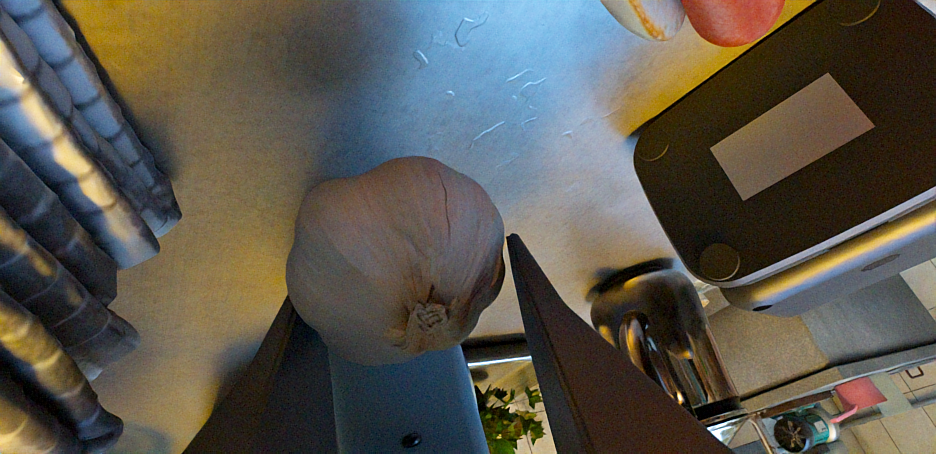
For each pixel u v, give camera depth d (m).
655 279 0.309
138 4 0.106
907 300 2.356
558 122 0.176
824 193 0.146
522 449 1.731
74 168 0.101
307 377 0.115
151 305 0.207
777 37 0.164
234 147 0.146
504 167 0.191
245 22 0.115
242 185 0.161
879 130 0.140
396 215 0.101
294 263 0.107
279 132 0.146
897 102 0.139
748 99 0.166
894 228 0.170
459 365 0.169
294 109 0.140
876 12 0.147
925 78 0.136
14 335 0.081
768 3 0.100
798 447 2.002
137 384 0.271
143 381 0.270
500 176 0.195
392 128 0.157
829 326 1.888
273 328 0.112
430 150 0.171
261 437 0.091
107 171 0.110
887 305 2.224
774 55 0.164
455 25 0.131
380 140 0.160
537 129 0.177
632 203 0.245
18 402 0.084
